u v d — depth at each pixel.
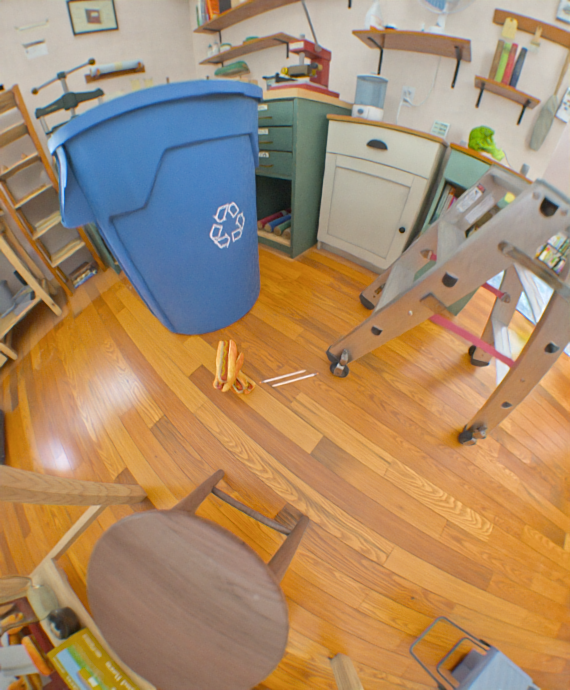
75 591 0.302
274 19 0.399
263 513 0.557
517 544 0.378
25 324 1.019
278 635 0.127
